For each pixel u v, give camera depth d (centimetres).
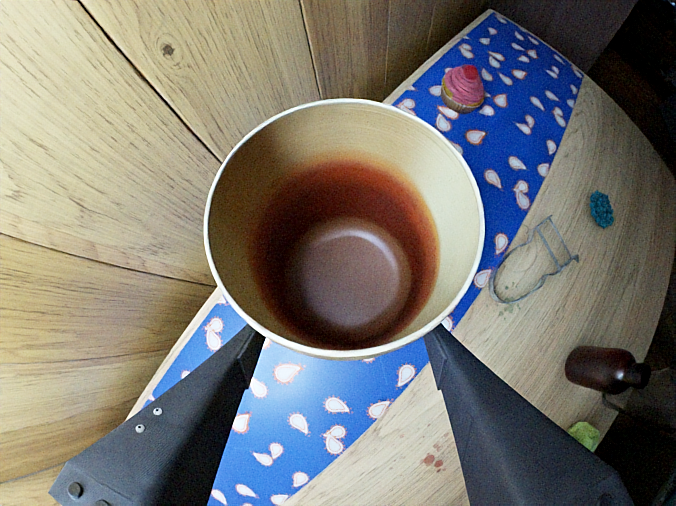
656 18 67.7
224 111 21.5
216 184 8.1
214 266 7.3
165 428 5.2
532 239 31.3
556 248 32.2
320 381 31.7
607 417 26.0
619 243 31.1
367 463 29.2
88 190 14.6
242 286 9.9
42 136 9.1
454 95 33.8
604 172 33.5
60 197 12.6
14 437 11.8
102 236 18.0
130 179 17.7
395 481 28.4
